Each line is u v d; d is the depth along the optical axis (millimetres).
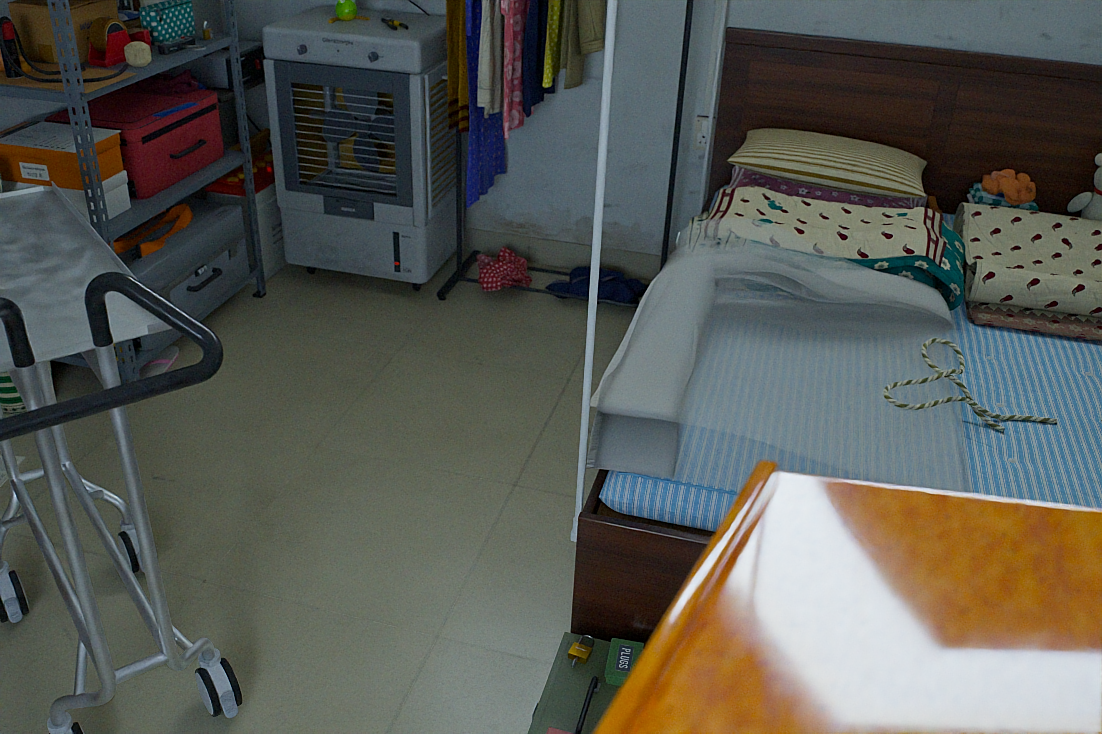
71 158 2725
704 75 3530
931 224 2857
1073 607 732
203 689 2008
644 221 3855
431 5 3672
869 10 3285
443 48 3459
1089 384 2435
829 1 3304
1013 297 2706
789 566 830
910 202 3247
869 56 3304
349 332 3500
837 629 752
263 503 2662
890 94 3342
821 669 717
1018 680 677
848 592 789
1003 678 681
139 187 3011
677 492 2021
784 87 3424
